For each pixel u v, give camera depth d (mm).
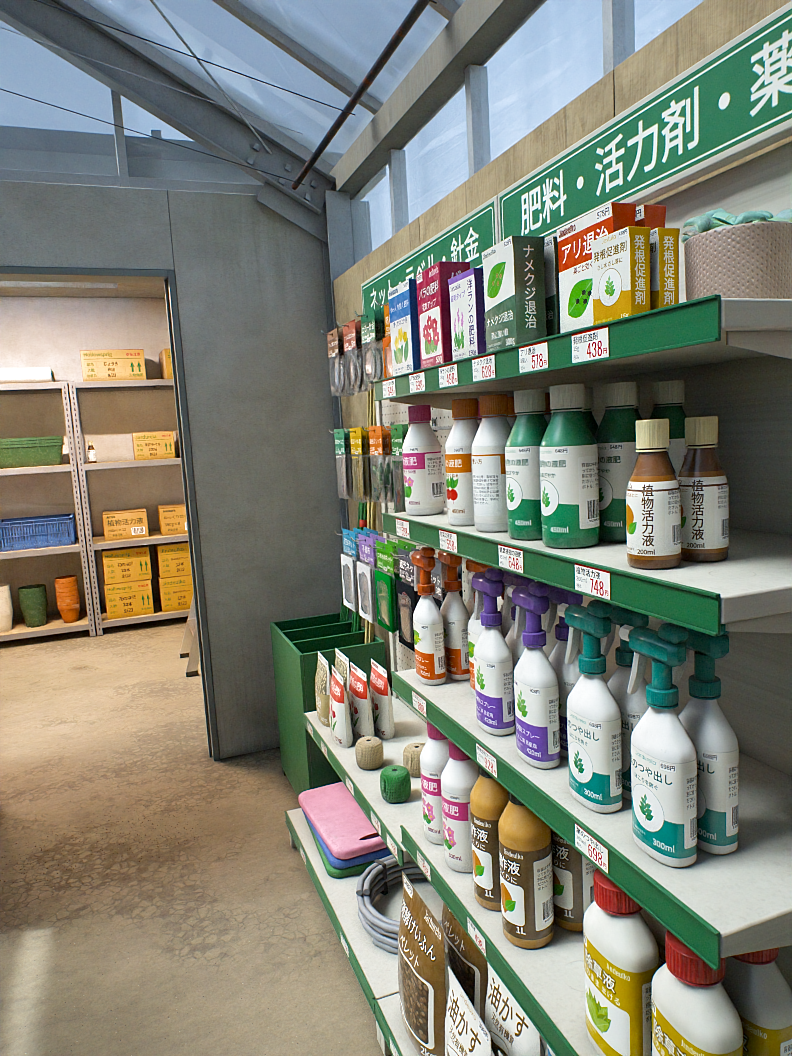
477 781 1298
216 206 2922
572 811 952
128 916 2136
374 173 2808
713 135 983
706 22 1121
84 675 4434
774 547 892
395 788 1795
